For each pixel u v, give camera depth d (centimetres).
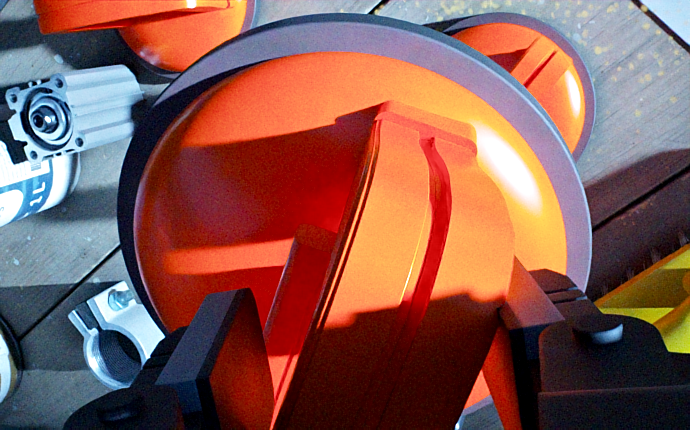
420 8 47.2
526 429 8.8
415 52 16.0
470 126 15.6
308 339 9.4
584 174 46.7
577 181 16.9
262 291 17.4
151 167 17.4
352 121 15.5
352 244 9.2
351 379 9.4
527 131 16.5
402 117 14.9
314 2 49.4
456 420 9.6
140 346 57.1
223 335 10.0
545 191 16.4
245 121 16.0
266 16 50.8
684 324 39.0
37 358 66.4
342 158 15.7
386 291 9.1
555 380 7.0
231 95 16.2
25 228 62.9
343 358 9.3
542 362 7.4
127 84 54.3
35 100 49.7
